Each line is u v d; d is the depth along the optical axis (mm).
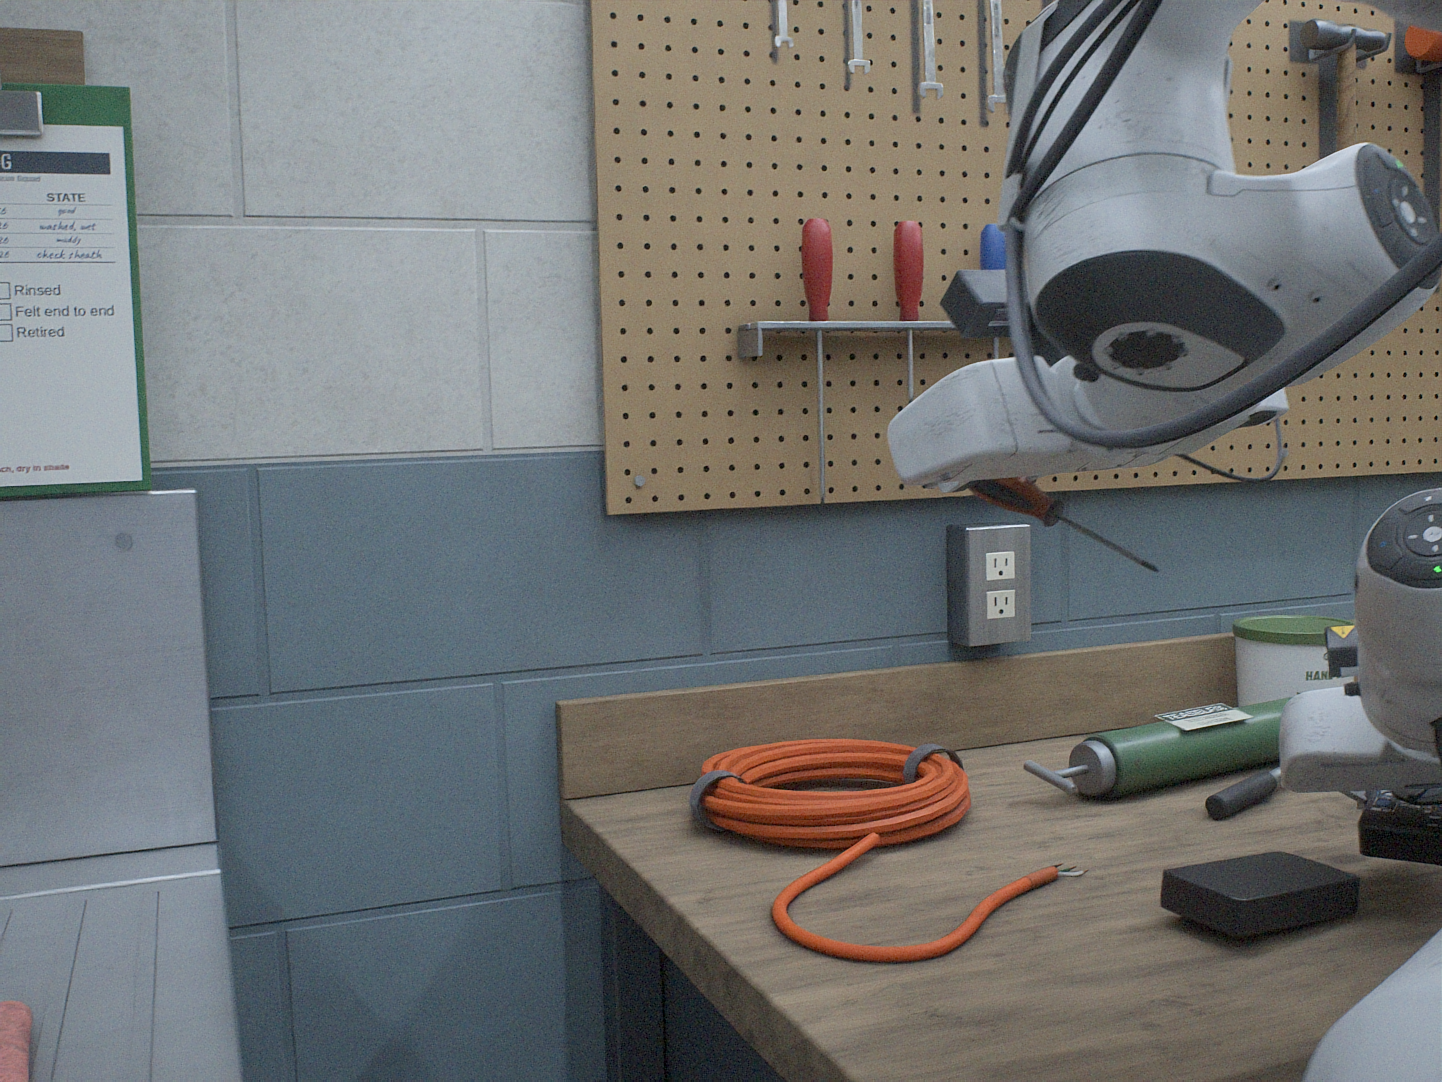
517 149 1256
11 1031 773
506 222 1257
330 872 1245
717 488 1321
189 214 1161
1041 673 1472
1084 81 617
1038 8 1405
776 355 1332
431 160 1229
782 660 1388
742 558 1364
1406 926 924
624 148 1263
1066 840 1136
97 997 872
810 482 1354
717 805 1158
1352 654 990
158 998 870
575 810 1265
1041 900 1000
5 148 1070
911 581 1433
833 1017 816
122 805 1158
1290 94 1527
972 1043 777
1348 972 853
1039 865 1076
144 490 1122
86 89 1090
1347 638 997
